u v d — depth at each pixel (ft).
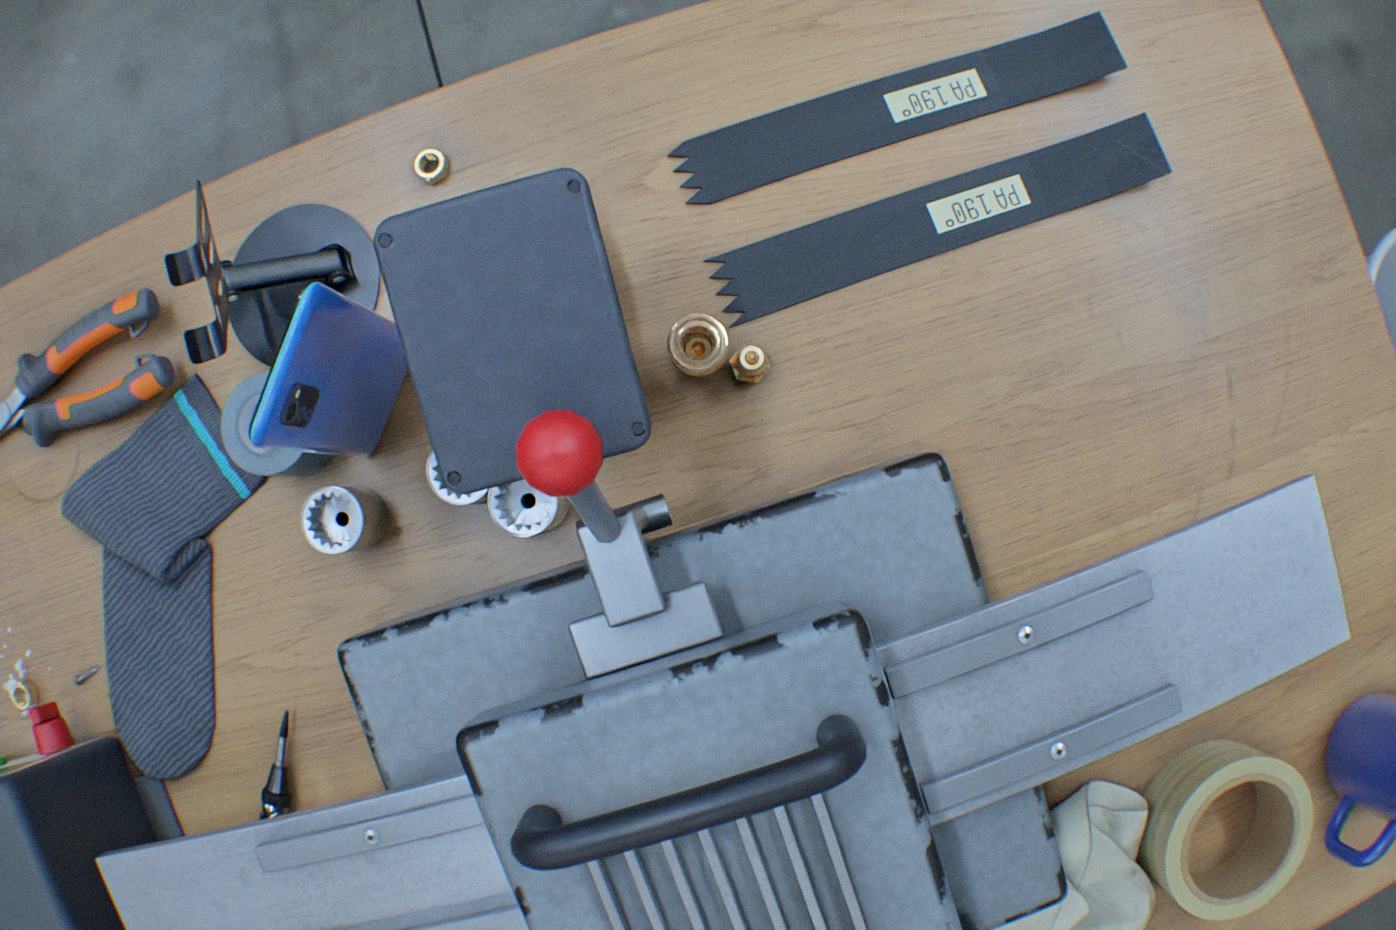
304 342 1.351
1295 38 4.780
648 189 1.875
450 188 1.876
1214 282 1.868
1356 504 1.847
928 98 1.875
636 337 1.863
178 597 1.828
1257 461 1.851
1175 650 1.461
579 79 1.886
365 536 1.737
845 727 1.191
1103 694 1.458
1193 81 1.888
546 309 1.188
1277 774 1.660
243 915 1.441
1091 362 1.860
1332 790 1.819
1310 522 1.470
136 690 1.814
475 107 1.884
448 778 1.460
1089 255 1.870
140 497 1.817
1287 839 1.671
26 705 1.794
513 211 1.159
